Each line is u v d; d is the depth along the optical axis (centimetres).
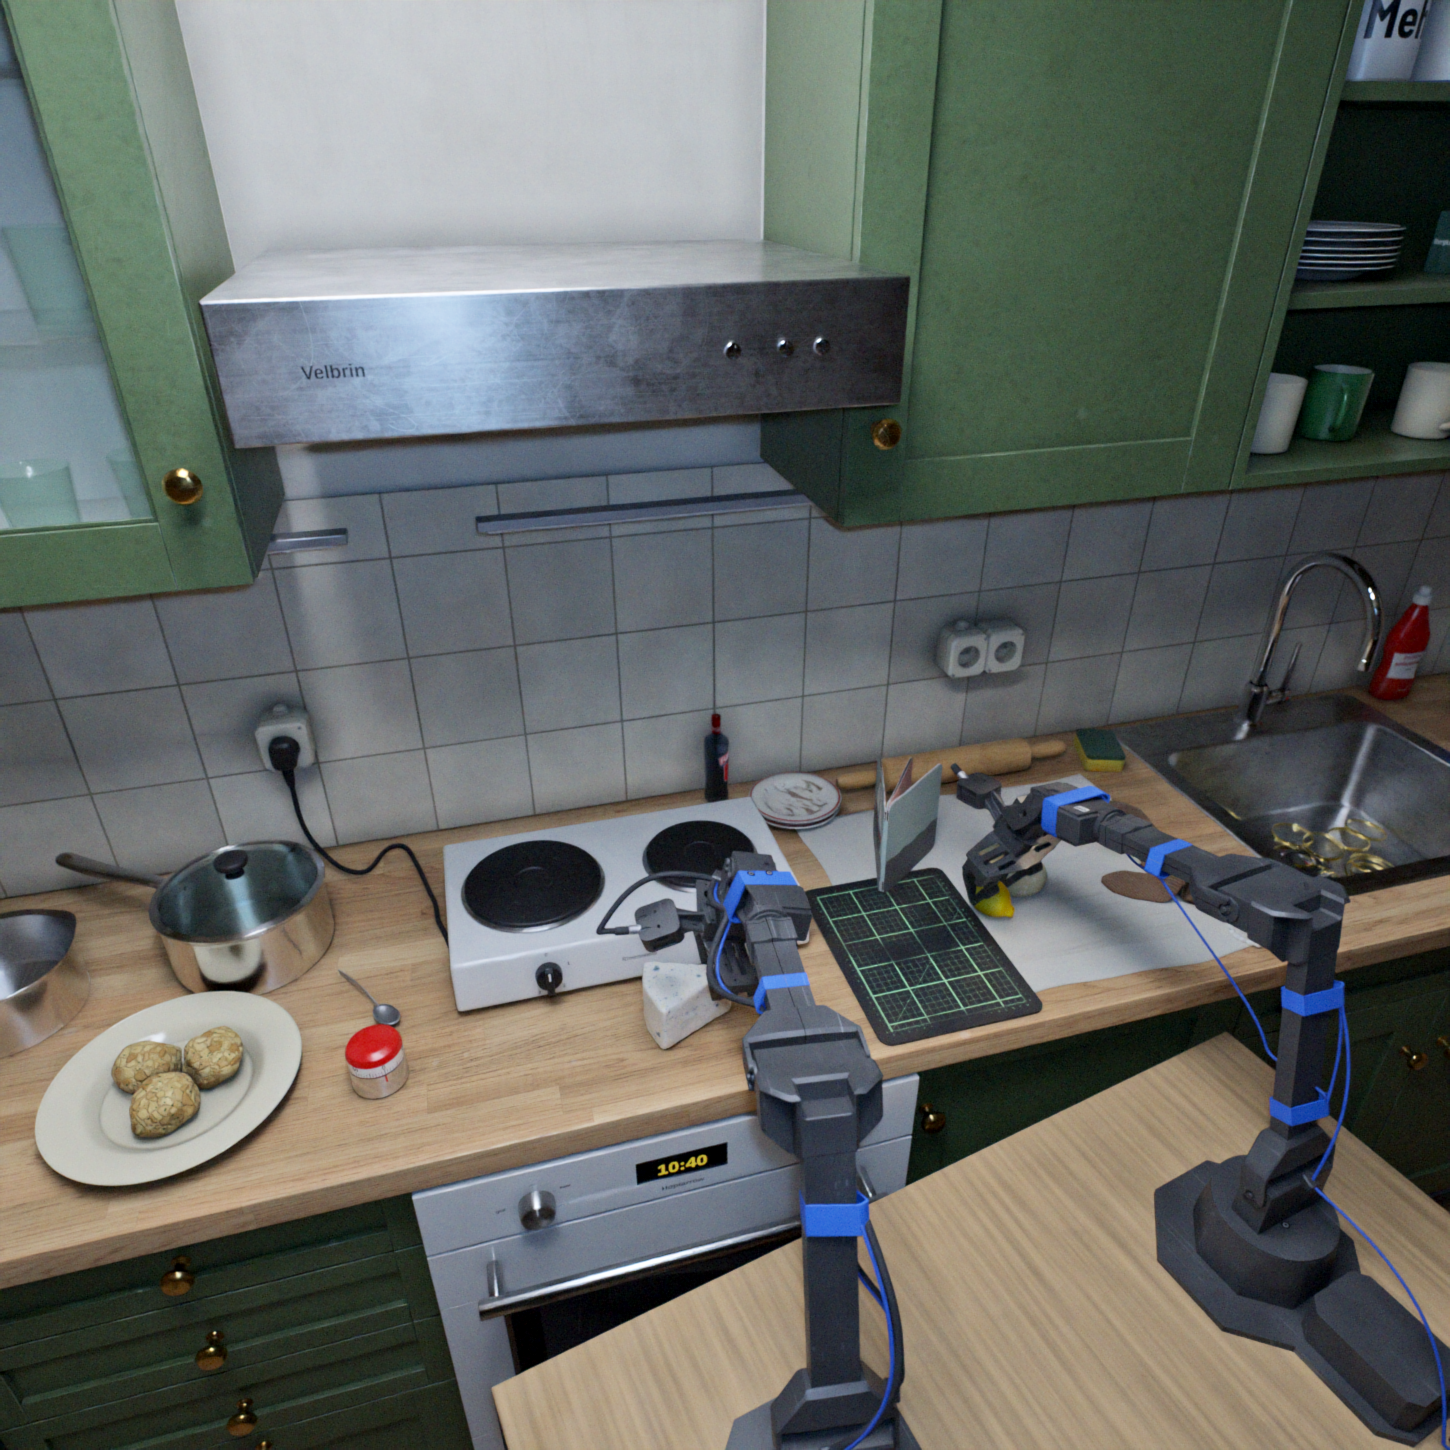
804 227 115.2
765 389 93.3
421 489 133.6
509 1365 127.8
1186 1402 97.2
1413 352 163.0
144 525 96.4
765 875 105.8
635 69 117.7
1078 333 114.0
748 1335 102.8
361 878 148.5
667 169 123.7
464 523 136.8
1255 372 121.8
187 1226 101.9
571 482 138.1
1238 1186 108.2
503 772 156.8
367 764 149.9
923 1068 122.1
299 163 113.3
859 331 93.1
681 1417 96.2
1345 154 143.5
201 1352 113.5
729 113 122.6
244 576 101.2
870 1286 85.1
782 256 108.4
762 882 104.4
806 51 107.8
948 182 102.3
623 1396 97.8
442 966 132.5
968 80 98.2
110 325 88.0
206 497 96.7
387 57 110.9
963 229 104.9
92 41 78.8
